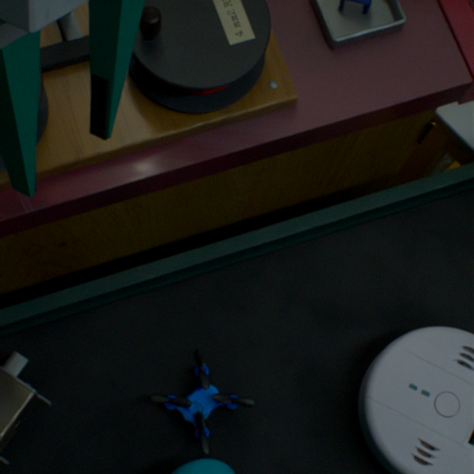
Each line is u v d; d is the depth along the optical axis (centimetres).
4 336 74.2
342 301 77.1
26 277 86.8
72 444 72.2
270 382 74.7
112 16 42.6
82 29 72.9
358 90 75.1
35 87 39.3
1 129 40.4
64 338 74.5
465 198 80.5
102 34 43.5
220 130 73.2
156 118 71.3
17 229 72.4
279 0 76.8
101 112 45.8
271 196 89.1
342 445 73.8
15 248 79.1
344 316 76.7
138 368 74.2
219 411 73.8
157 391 73.9
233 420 73.7
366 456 73.7
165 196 79.7
